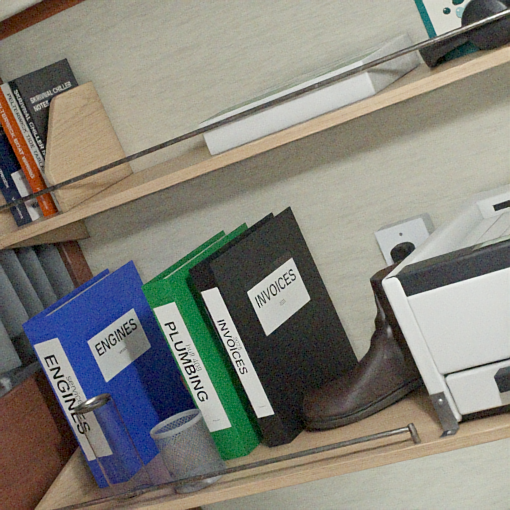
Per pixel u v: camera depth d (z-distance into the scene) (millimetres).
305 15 2265
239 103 2229
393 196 2304
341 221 2359
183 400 2544
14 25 2497
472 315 1880
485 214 2174
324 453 2079
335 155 2324
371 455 1987
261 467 2139
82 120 2422
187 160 2295
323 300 2368
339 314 2419
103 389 2372
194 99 2401
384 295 2123
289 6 2272
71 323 2352
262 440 2266
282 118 2114
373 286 2133
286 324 2266
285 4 2273
